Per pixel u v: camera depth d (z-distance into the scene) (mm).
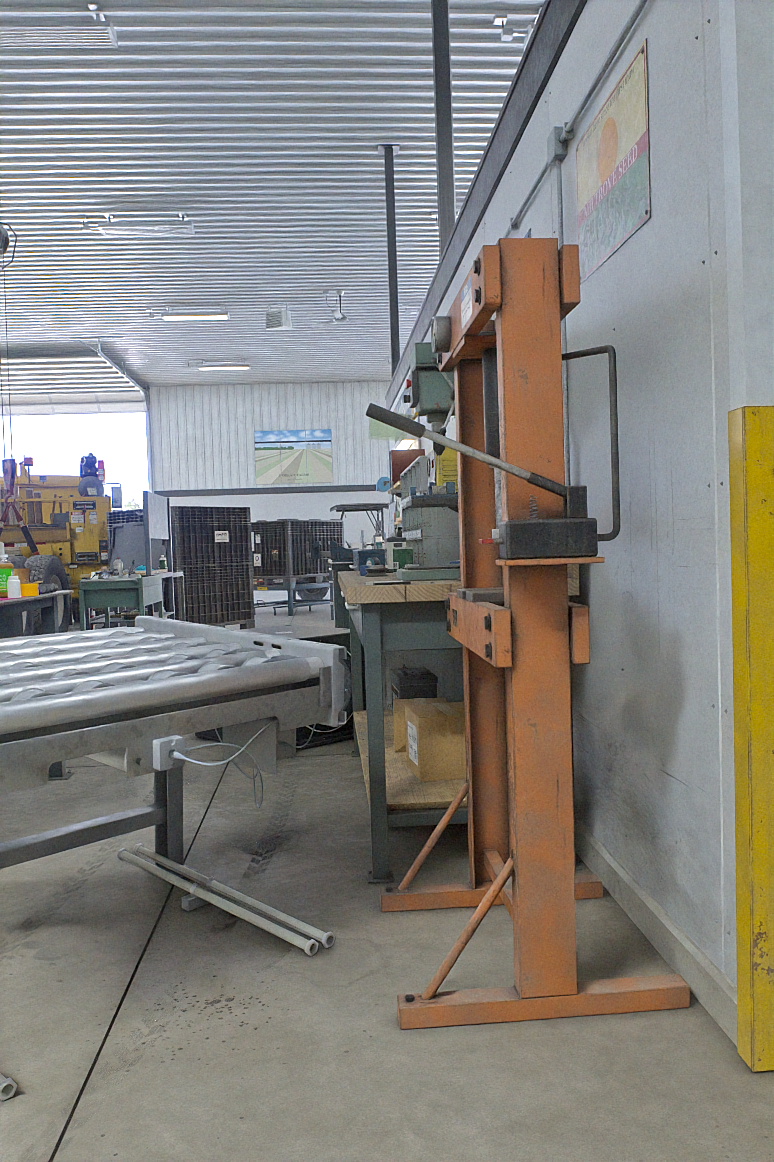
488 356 2162
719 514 1826
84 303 16359
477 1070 1732
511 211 3629
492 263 1822
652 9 2063
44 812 3594
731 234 1671
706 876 1951
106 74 8542
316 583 14329
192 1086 1708
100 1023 1950
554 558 1774
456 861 2892
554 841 1895
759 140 1626
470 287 1977
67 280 14857
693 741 1999
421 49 8312
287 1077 1729
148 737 1866
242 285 15522
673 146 1980
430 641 2749
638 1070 1711
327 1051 1816
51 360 19668
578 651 1864
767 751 1660
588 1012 1915
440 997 1921
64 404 23936
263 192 11572
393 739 3718
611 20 2345
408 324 18687
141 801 3715
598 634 2677
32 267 14122
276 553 13900
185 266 14459
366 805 3556
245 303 16781
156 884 2773
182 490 24573
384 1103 1637
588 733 2817
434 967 2167
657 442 2150
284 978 2135
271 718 2353
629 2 2208
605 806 2666
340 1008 1986
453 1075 1718
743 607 1666
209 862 2957
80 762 4453
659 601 2175
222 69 8486
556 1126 1554
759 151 1627
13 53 8092
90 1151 1524
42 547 12317
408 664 4641
